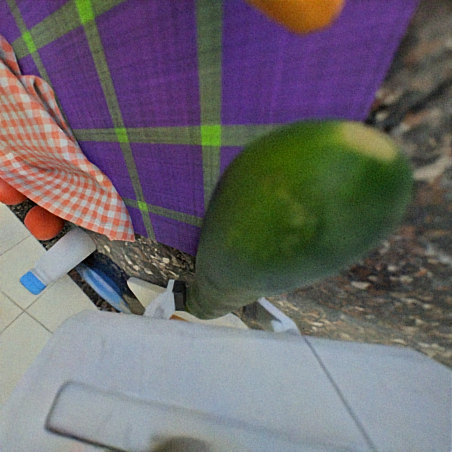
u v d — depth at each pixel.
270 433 0.063
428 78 0.053
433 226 0.070
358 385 0.071
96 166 0.165
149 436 0.065
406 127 0.060
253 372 0.078
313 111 0.068
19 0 0.113
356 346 0.084
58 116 0.151
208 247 0.077
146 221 0.180
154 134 0.114
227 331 0.097
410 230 0.074
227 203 0.057
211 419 0.068
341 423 0.062
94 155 0.164
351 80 0.059
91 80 0.118
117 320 0.111
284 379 0.075
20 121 0.155
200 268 0.100
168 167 0.124
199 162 0.108
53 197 0.186
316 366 0.078
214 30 0.071
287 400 0.069
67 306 0.500
